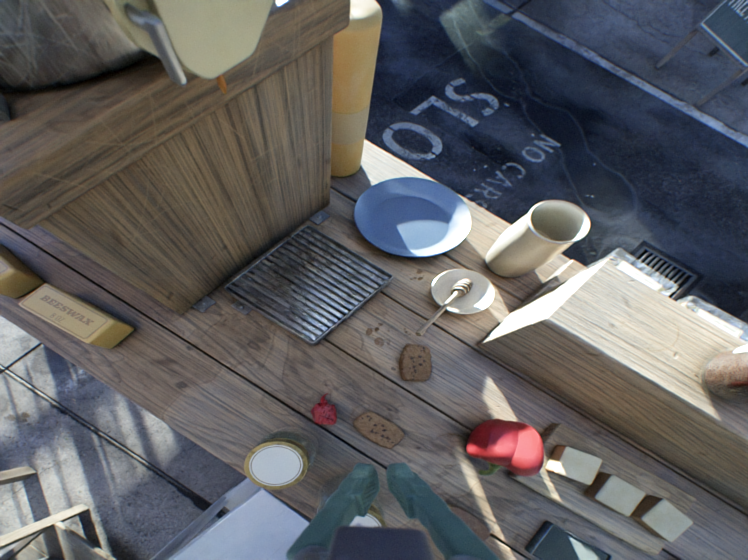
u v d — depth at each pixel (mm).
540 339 267
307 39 182
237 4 118
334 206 366
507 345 308
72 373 1148
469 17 1555
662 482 315
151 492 1094
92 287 333
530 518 317
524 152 1433
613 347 236
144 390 318
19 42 124
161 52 109
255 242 322
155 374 321
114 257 217
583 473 295
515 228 302
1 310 323
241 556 333
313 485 311
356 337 340
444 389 336
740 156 1502
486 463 324
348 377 332
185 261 270
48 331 322
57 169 148
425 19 1536
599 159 1451
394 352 340
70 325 288
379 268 335
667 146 1487
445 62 1497
